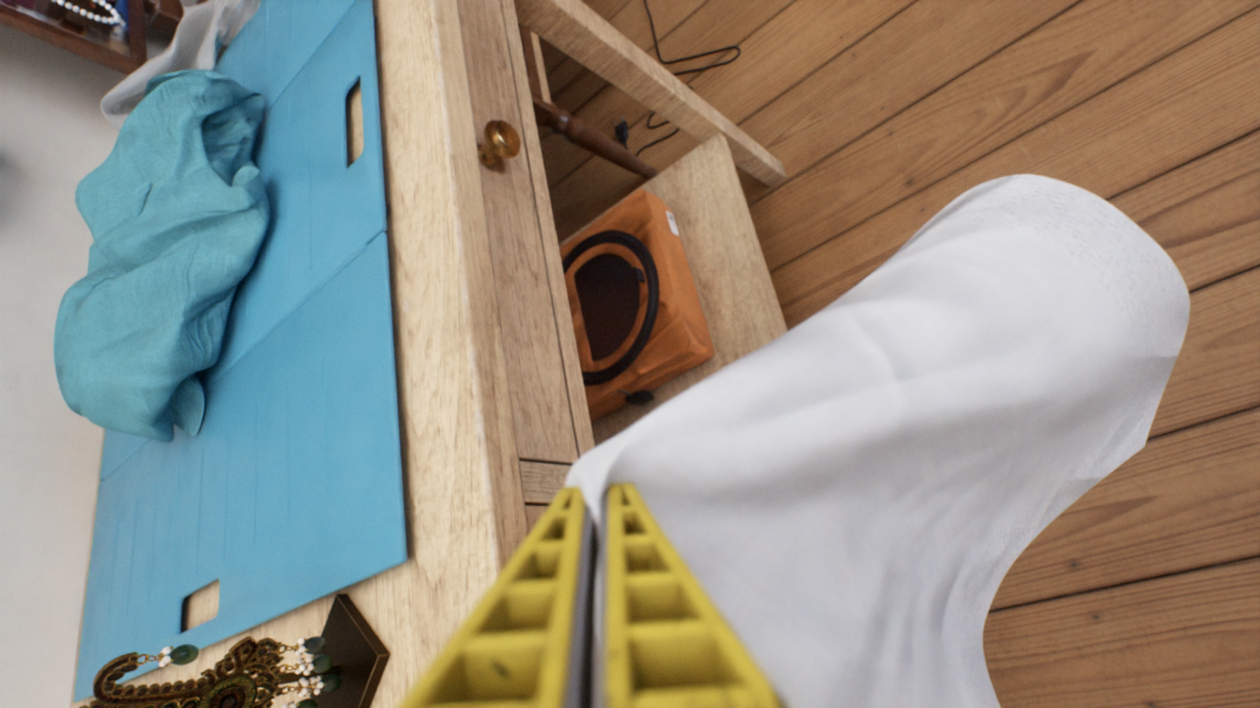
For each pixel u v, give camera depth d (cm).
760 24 131.6
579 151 158.1
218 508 57.1
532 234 59.7
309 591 45.4
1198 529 77.1
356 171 53.3
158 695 34.1
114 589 69.1
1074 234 17.3
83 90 103.3
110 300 58.4
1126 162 88.6
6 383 82.0
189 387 62.9
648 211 102.8
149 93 65.5
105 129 103.3
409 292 47.0
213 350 60.3
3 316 84.5
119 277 58.4
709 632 7.0
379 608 42.0
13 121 94.4
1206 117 84.2
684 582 8.0
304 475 48.9
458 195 46.3
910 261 16.8
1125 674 78.6
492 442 39.6
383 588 42.1
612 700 6.0
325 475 47.0
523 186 61.7
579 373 56.6
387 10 58.1
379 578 42.6
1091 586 82.2
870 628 15.5
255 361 58.2
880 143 111.0
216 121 63.2
